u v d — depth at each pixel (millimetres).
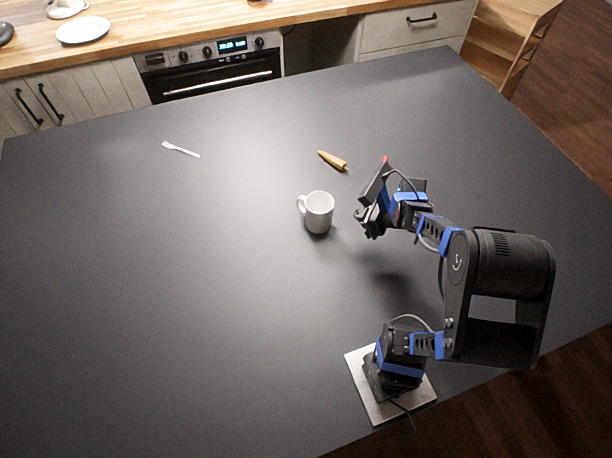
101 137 1251
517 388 1485
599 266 980
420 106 1365
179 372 813
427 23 1675
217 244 1008
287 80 1449
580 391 1478
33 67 1228
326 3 1472
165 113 1326
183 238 1017
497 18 1916
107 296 915
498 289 331
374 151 1223
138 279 944
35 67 1230
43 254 982
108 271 956
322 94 1399
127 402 776
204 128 1280
